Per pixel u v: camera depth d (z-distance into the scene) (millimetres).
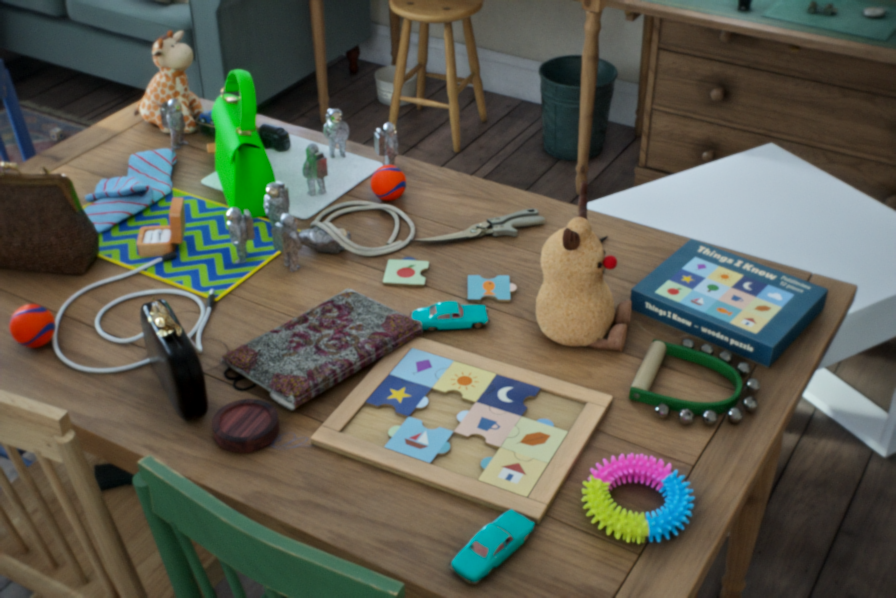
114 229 2020
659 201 2563
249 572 1303
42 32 4054
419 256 1950
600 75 3804
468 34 3808
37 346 1732
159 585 1748
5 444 1513
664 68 3304
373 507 1470
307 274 1907
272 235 1878
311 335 1724
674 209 2534
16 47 4173
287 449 1560
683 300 1766
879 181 3141
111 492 1911
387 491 1494
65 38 4006
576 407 1620
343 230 1941
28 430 1457
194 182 2162
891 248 2399
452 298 1849
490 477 1497
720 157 3354
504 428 1575
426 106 4134
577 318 1696
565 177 3704
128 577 1618
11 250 1869
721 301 1764
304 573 1246
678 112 3352
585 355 1725
